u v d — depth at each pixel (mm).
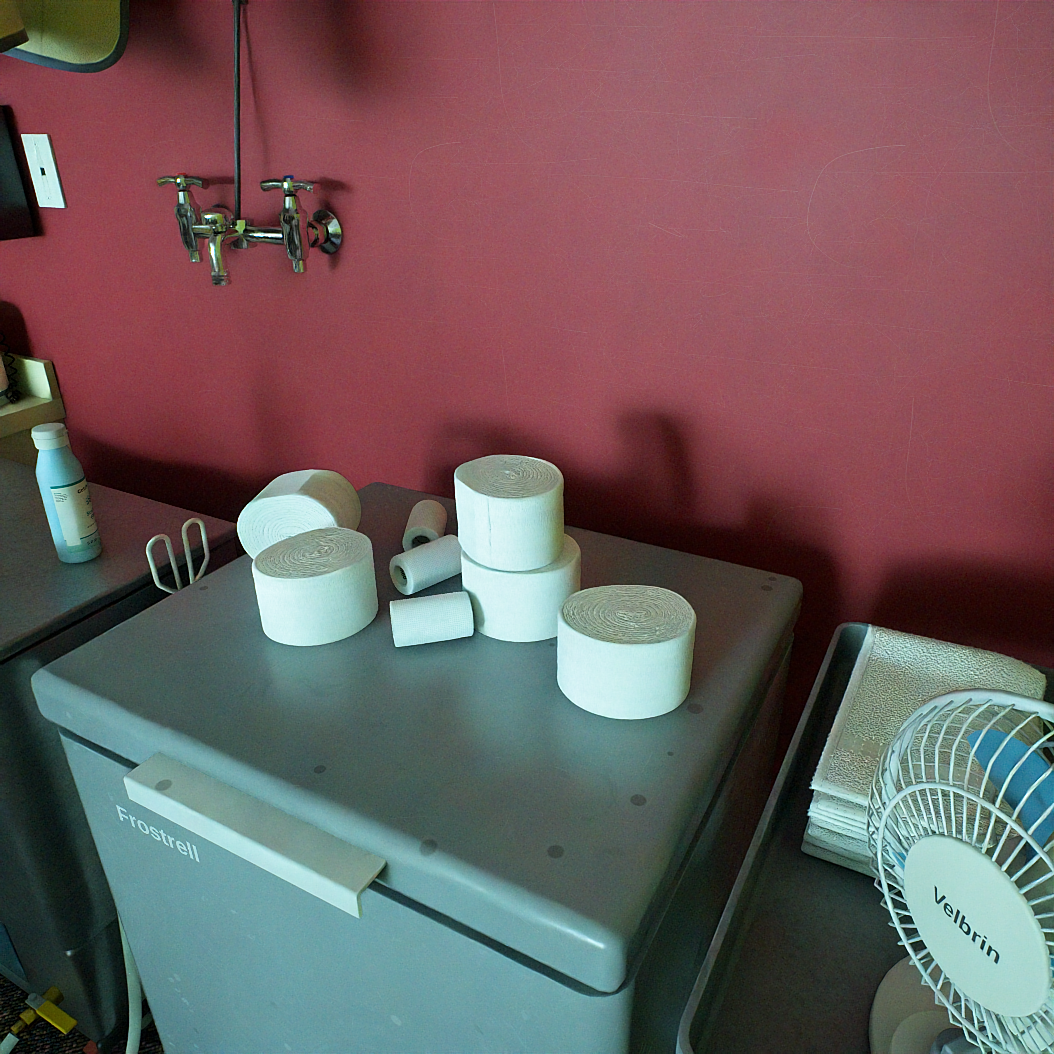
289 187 1101
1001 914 366
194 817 642
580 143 962
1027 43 736
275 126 1158
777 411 975
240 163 1213
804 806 681
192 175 1267
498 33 958
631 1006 576
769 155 871
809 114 839
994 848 407
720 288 950
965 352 856
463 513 799
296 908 701
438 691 741
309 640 802
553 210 1010
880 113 809
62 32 785
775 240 902
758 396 979
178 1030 958
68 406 1665
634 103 916
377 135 1086
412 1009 673
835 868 625
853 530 987
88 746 777
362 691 742
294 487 900
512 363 1124
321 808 622
